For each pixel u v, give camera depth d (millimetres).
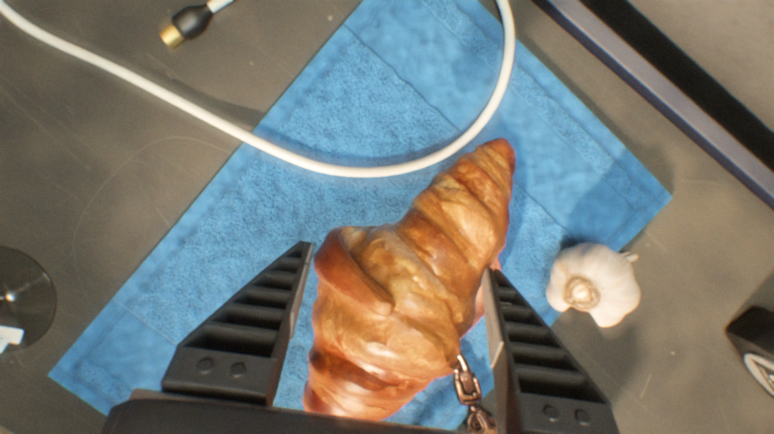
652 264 379
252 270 347
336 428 135
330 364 210
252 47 331
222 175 336
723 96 376
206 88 332
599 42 338
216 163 339
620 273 319
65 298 343
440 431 148
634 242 375
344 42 332
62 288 341
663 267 380
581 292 329
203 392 146
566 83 354
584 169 359
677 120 358
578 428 149
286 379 361
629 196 365
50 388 350
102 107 327
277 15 329
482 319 368
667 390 396
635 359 389
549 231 363
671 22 341
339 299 205
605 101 358
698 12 315
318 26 333
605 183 362
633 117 362
